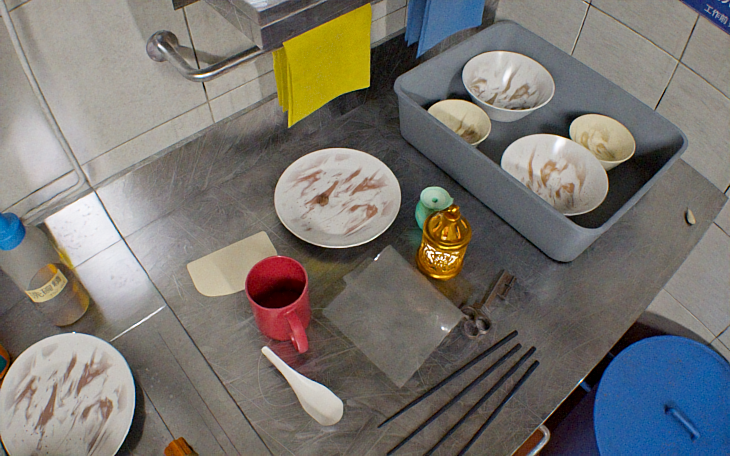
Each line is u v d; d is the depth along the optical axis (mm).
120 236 814
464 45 958
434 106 933
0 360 660
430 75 942
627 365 1081
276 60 715
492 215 862
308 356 714
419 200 878
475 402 681
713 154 905
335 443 648
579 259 814
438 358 715
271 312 652
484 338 734
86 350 692
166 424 656
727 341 1073
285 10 325
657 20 862
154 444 640
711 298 1066
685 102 903
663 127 855
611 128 926
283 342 725
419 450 645
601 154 932
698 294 1094
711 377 1055
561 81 975
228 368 702
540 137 875
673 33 849
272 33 330
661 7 840
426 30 826
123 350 713
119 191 755
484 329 742
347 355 715
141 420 657
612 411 1023
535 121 993
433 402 680
